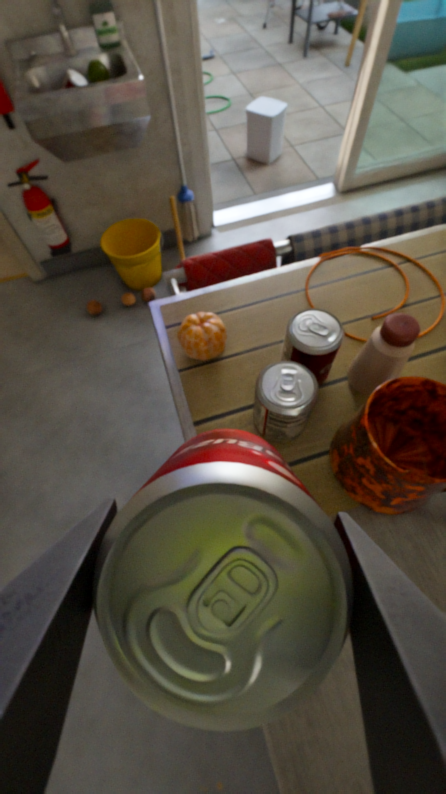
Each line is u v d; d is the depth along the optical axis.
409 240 0.588
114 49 1.189
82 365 1.619
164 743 0.971
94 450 1.410
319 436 0.427
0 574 1.205
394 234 0.647
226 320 0.525
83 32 1.179
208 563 0.082
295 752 0.294
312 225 2.015
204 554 0.082
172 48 1.290
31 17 1.126
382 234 0.641
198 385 0.472
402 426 0.416
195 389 0.469
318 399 0.452
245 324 0.519
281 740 0.298
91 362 1.625
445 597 0.342
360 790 0.281
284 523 0.081
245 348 0.498
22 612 0.068
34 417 1.499
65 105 1.061
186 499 0.082
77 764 0.960
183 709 0.084
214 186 2.255
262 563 0.080
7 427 1.483
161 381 1.553
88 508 1.298
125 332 1.702
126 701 1.020
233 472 0.084
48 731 0.069
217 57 3.264
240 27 3.607
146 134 1.497
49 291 1.870
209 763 0.946
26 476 1.372
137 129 1.218
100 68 1.157
